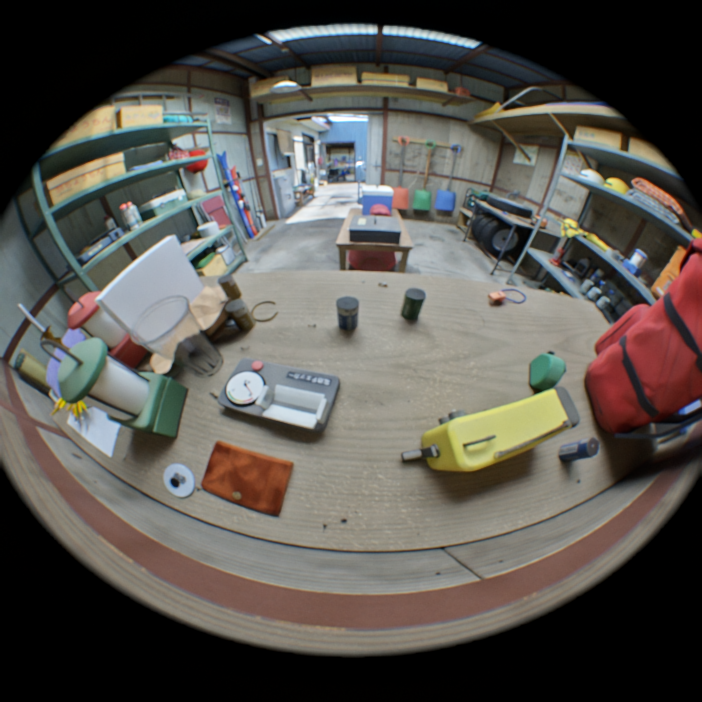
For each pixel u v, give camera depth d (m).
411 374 0.304
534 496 0.164
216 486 0.181
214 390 0.283
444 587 0.056
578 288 1.032
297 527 0.164
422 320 0.376
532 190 1.459
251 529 0.155
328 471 0.215
